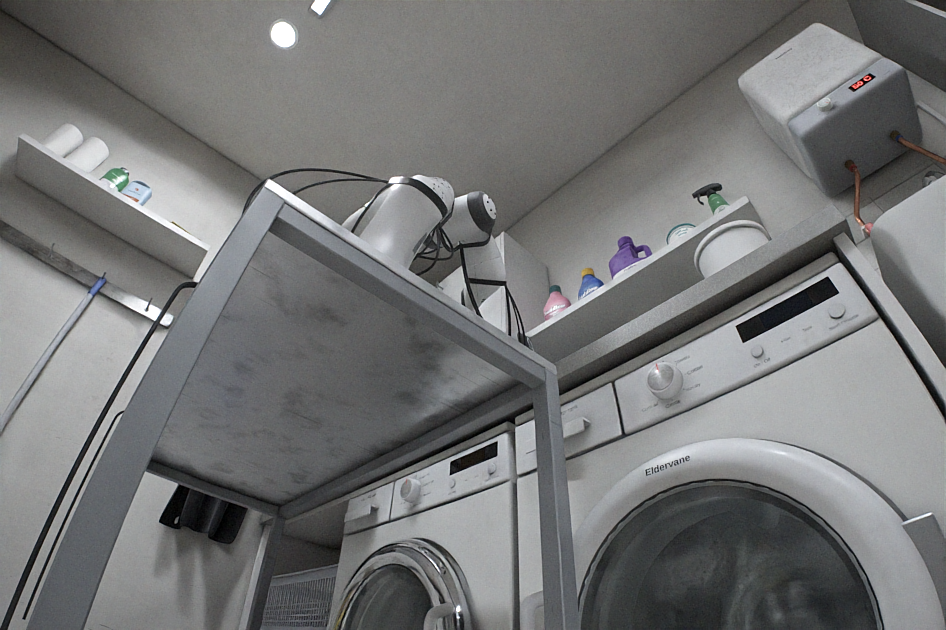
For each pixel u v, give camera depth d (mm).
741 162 1518
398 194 786
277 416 743
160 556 1242
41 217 1417
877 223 501
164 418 254
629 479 555
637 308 1443
